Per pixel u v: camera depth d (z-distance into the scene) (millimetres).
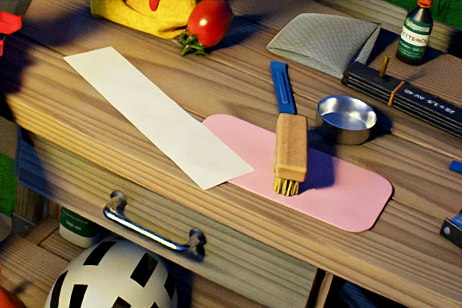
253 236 1175
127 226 1246
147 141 1251
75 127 1250
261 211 1169
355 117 1367
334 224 1164
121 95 1325
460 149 1343
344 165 1268
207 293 1819
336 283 1241
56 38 1421
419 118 1384
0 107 1293
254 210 1169
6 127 2182
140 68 1391
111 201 1276
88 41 1429
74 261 1682
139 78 1368
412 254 1141
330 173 1249
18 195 2135
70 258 1838
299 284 1208
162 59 1420
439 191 1255
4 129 2187
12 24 1276
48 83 1322
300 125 1249
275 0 1627
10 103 1282
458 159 1324
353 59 1489
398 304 1870
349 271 1130
